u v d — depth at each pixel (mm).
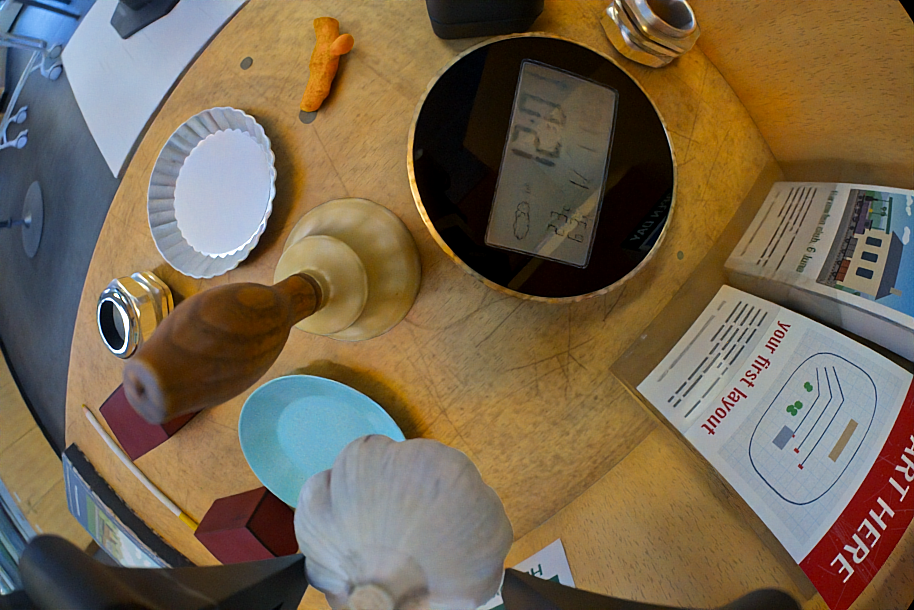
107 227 186
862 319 80
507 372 215
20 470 724
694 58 164
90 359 213
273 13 157
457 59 152
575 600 52
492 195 169
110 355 211
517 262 177
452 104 158
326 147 183
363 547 59
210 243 192
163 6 188
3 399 831
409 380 215
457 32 157
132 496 253
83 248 924
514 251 176
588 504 226
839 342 96
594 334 210
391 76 173
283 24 160
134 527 243
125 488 251
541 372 215
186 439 229
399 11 162
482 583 63
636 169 165
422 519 63
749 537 106
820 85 85
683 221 194
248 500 221
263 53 165
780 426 109
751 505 98
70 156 813
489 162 165
